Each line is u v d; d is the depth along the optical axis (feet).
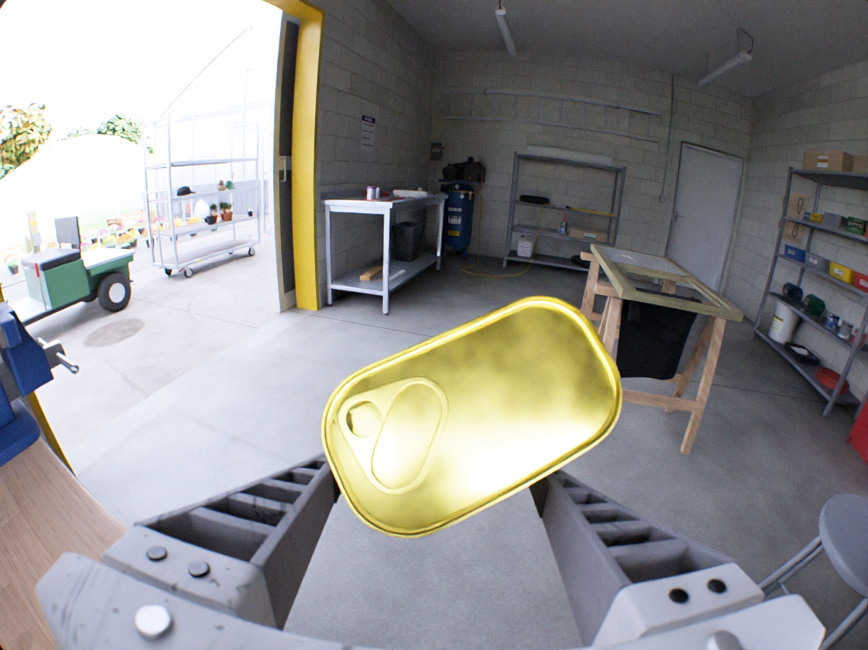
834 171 5.531
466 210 15.550
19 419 0.740
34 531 0.478
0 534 0.412
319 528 0.314
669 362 5.417
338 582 3.150
